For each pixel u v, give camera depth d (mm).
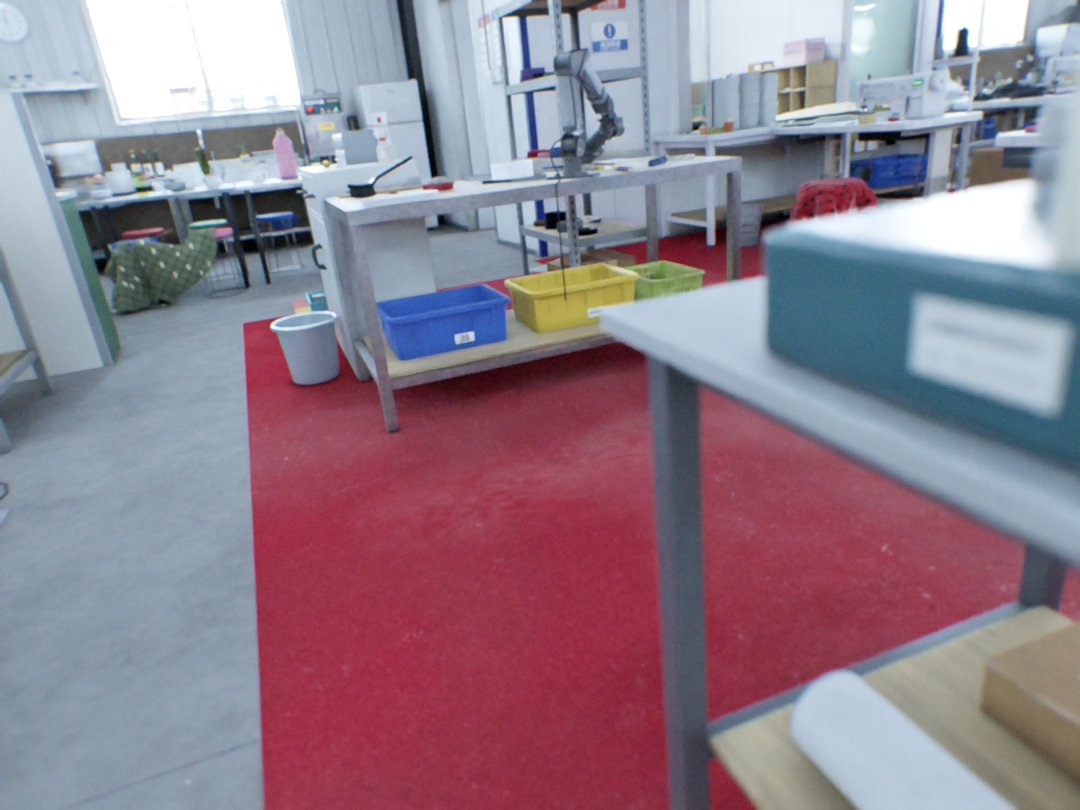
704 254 5170
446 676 1449
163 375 3653
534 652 1489
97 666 1594
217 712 1426
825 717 856
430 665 1484
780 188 6296
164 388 3447
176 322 4782
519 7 3691
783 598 1571
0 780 1328
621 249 5686
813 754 867
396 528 2010
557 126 5440
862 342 500
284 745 1328
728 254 2981
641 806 1141
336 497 2220
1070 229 370
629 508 1986
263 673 1514
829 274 515
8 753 1387
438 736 1310
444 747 1286
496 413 2732
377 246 3148
